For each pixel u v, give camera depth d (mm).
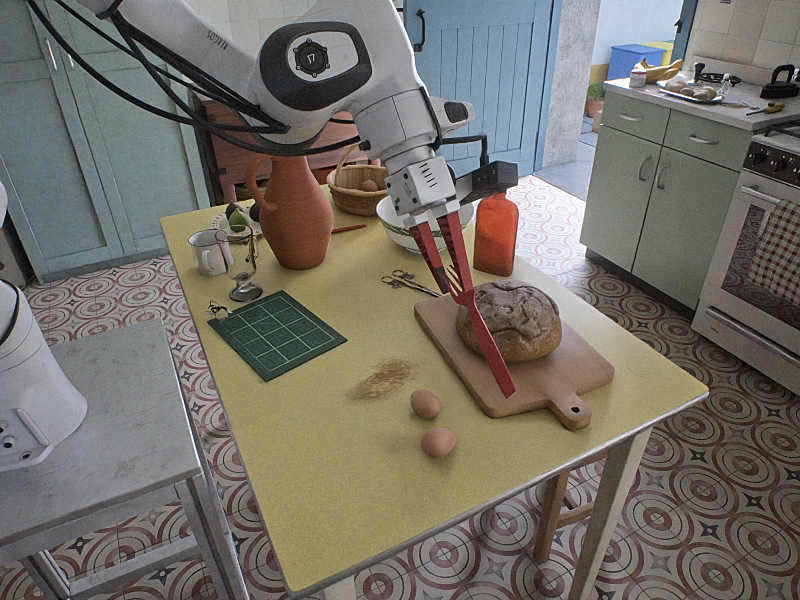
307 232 1194
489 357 541
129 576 1318
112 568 1319
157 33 568
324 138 2969
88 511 712
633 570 1441
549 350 944
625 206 2444
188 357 2214
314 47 525
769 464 1720
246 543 1526
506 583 1420
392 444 837
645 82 2324
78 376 922
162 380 912
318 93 532
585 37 3543
